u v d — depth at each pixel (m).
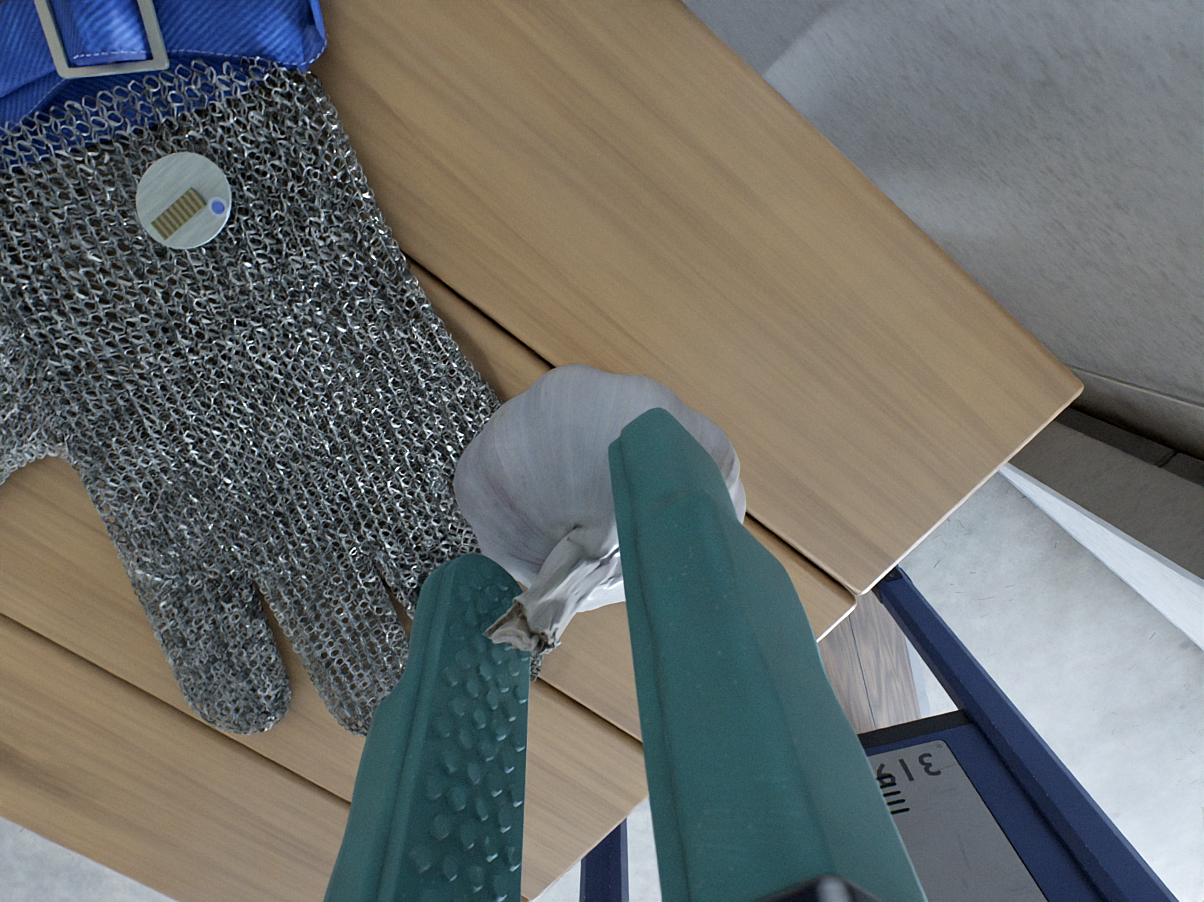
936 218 0.482
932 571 1.241
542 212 0.183
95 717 0.248
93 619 0.233
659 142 0.177
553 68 0.171
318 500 0.215
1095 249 0.353
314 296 0.192
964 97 0.317
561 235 0.185
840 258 0.187
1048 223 0.365
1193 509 0.426
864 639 1.107
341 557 0.224
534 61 0.170
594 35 0.168
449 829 0.081
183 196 0.169
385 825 0.078
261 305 0.181
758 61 0.468
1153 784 1.419
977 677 0.790
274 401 0.203
